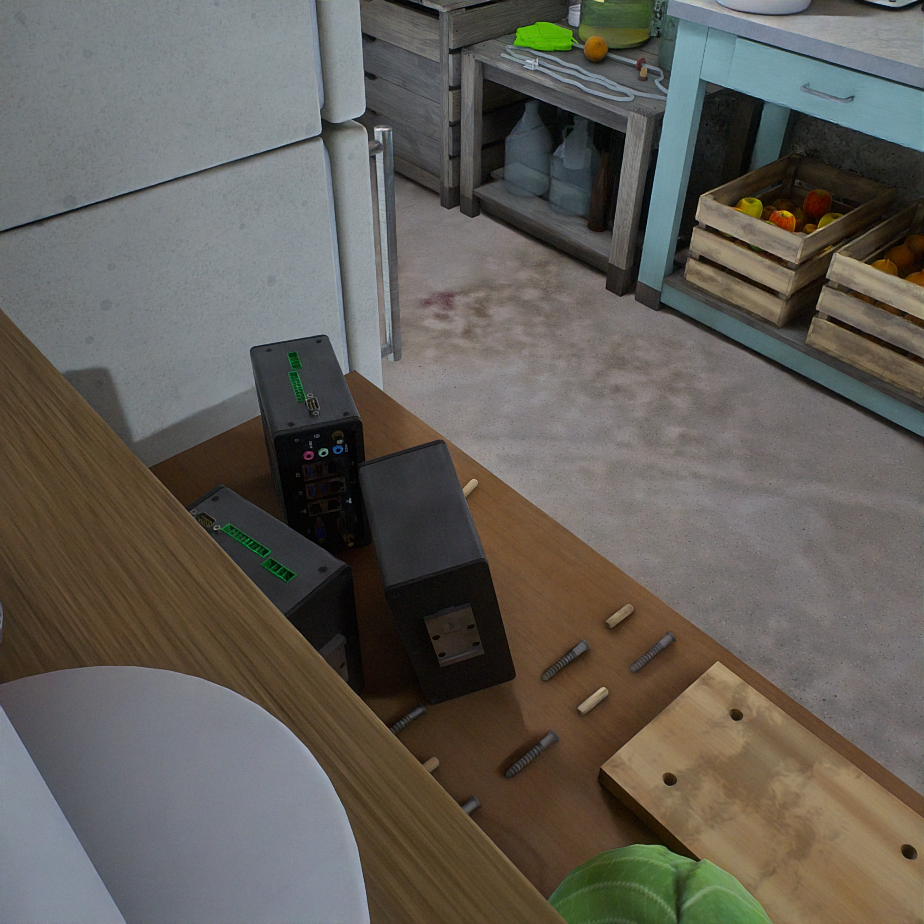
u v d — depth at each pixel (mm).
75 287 881
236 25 855
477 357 2539
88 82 791
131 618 286
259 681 269
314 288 1087
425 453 686
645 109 2460
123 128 833
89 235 864
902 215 2396
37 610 288
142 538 312
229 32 854
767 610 1870
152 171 873
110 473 337
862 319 2243
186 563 304
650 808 621
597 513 2078
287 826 194
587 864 512
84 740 204
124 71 807
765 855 597
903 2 2136
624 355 2555
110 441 351
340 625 633
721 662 735
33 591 294
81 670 229
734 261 2458
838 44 1949
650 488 2144
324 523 796
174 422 1048
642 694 711
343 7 921
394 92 3191
